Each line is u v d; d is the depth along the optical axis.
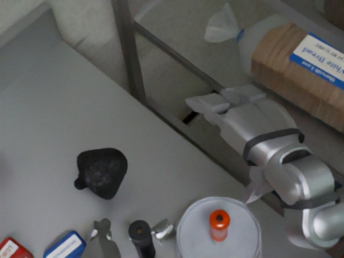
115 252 0.727
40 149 1.025
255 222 0.874
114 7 1.139
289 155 0.694
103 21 1.252
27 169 1.008
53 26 1.084
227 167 1.386
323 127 1.075
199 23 1.202
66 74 1.096
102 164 0.918
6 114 1.062
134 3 1.301
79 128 1.040
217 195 0.966
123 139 1.025
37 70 1.104
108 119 1.045
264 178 0.723
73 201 0.976
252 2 1.220
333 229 0.647
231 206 0.893
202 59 1.160
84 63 1.105
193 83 1.829
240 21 1.198
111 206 0.968
